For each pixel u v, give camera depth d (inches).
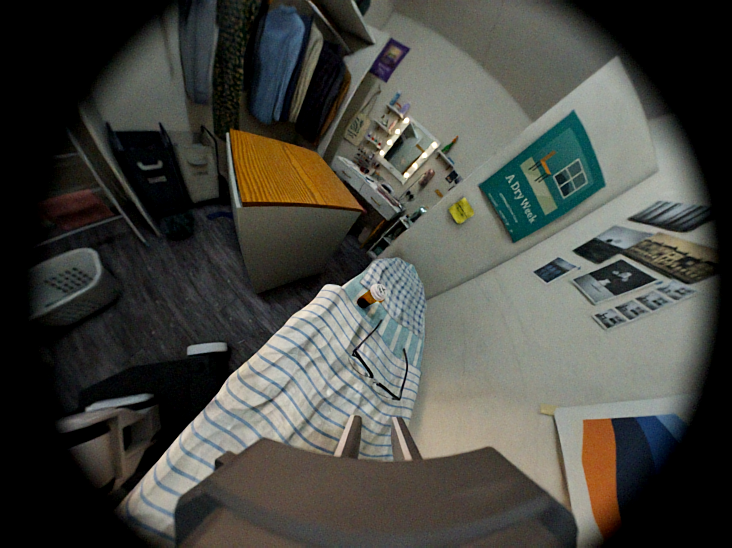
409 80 27.64
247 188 12.75
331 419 6.49
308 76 16.81
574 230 8.89
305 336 8.19
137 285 12.16
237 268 31.03
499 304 13.64
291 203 16.86
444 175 46.78
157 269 16.12
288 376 6.46
